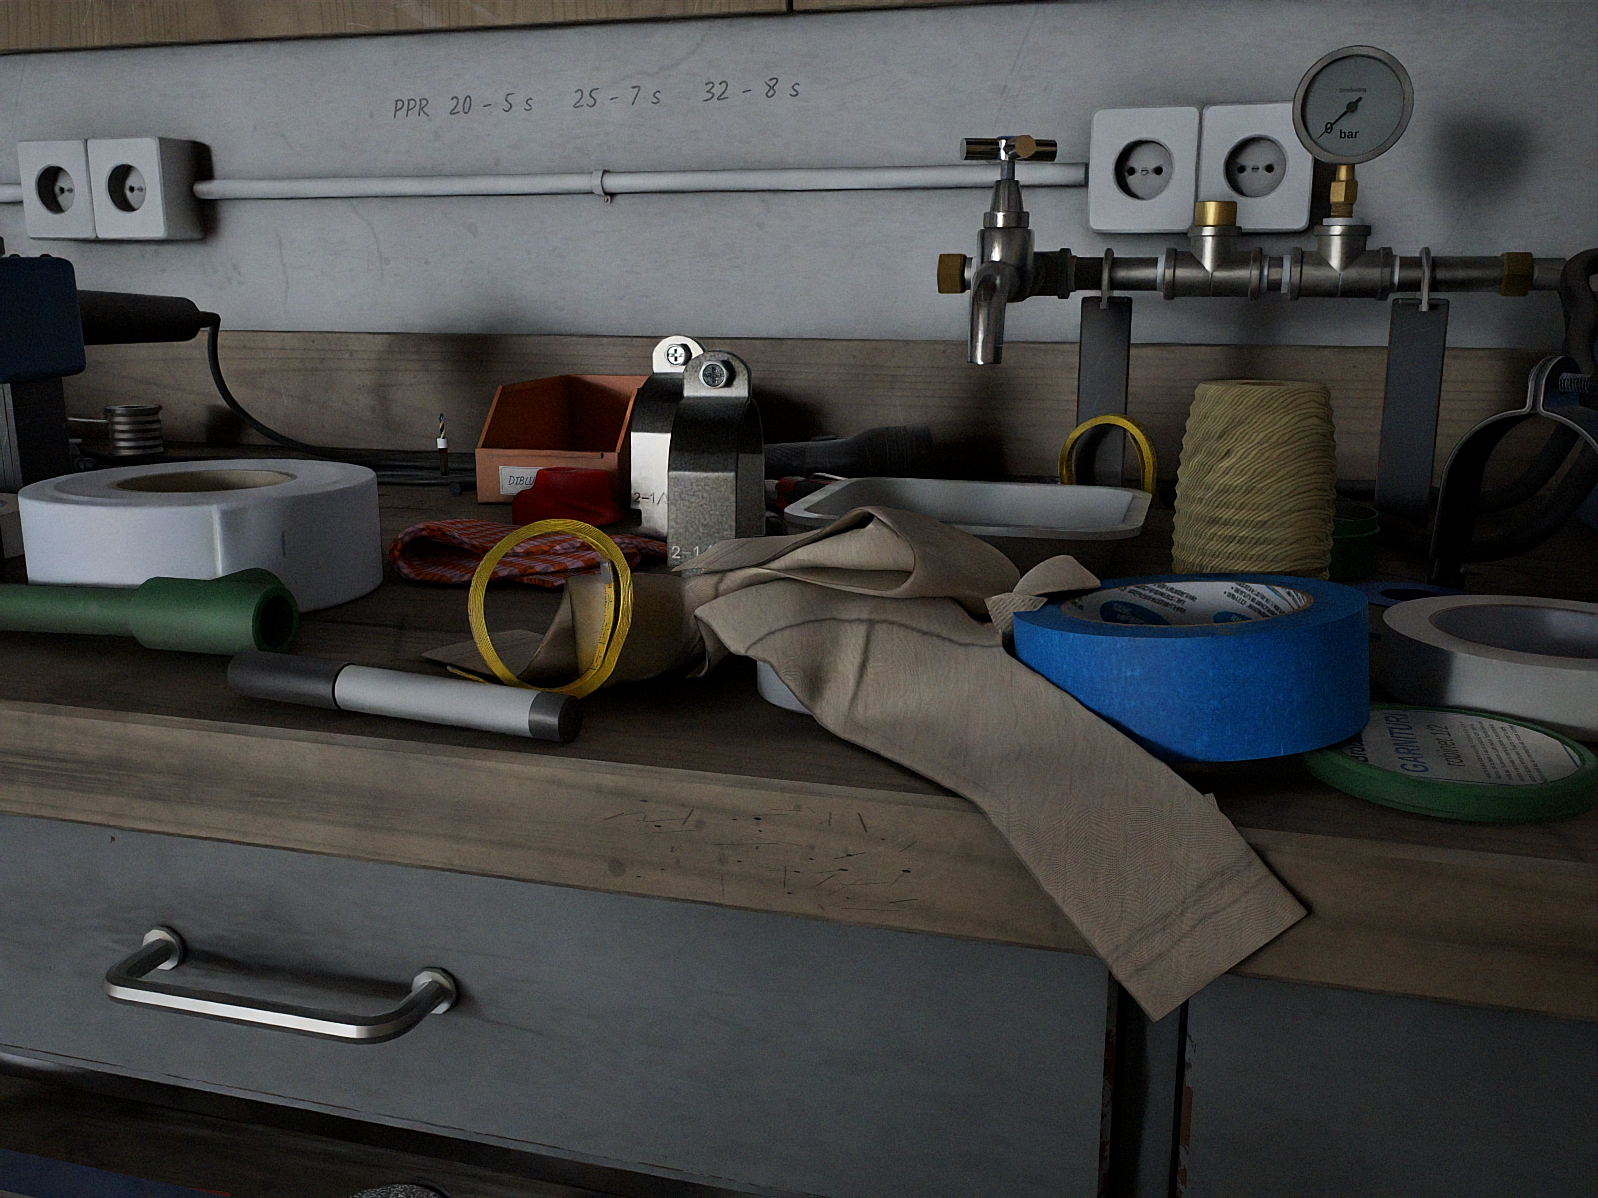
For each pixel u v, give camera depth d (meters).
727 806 0.439
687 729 0.483
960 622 0.493
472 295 1.197
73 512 0.604
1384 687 0.524
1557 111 0.947
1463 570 0.683
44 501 0.614
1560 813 0.404
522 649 0.571
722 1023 0.496
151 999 0.517
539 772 0.455
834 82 1.076
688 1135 0.510
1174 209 0.980
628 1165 0.544
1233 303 1.029
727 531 0.640
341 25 1.156
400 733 0.478
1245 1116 0.449
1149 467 0.829
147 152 1.199
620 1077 0.513
